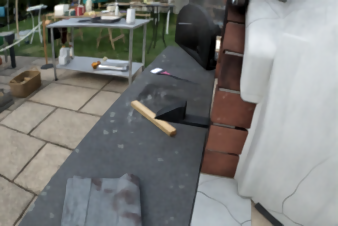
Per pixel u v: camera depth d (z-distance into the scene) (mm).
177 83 895
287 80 336
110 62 3154
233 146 447
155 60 1111
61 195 399
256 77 374
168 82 896
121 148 545
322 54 297
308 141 308
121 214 365
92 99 2754
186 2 9780
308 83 312
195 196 473
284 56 331
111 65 3036
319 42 304
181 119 475
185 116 488
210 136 446
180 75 969
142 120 656
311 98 305
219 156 466
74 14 4310
